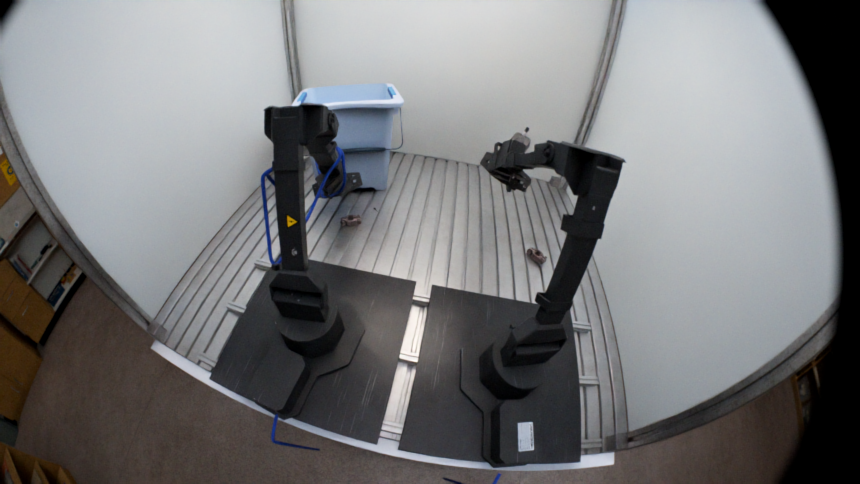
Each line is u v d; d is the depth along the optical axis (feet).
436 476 3.002
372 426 1.393
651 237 1.535
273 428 1.305
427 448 1.303
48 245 3.634
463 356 1.673
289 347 1.632
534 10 1.890
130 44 0.929
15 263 2.299
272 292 1.454
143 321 1.638
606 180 0.784
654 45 1.124
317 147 1.507
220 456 2.933
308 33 2.668
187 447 2.899
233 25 1.810
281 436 3.319
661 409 1.008
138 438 2.727
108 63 0.838
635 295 1.658
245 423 3.378
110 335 3.970
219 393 3.649
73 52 0.522
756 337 0.421
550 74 2.399
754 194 0.493
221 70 1.959
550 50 2.182
